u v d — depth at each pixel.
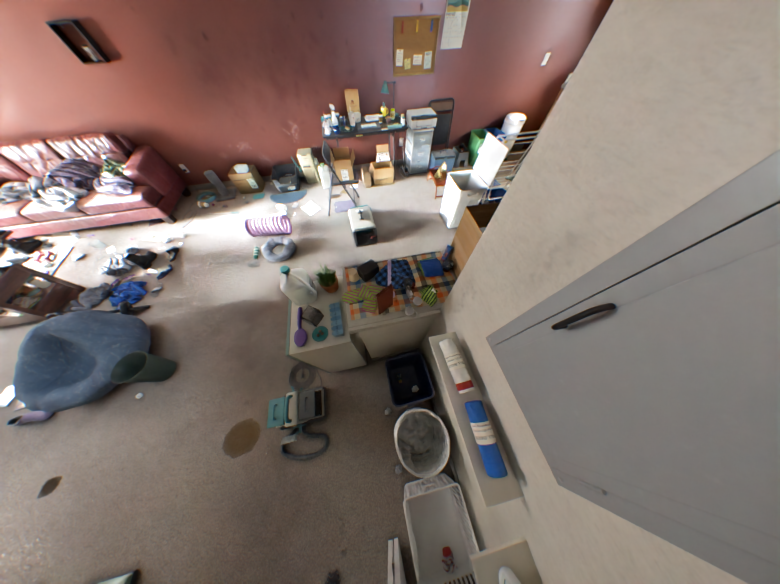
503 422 0.596
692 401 0.207
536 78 2.858
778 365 0.158
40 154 2.224
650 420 0.244
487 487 0.574
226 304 2.030
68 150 2.247
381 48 2.298
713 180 0.176
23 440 1.445
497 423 0.632
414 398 1.392
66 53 1.898
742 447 0.182
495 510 0.780
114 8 1.762
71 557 1.147
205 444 1.418
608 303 0.262
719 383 0.188
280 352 1.761
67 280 2.223
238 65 2.181
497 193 2.682
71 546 1.169
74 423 1.497
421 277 1.040
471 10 2.202
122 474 1.338
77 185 2.311
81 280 2.221
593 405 0.310
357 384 1.614
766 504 0.176
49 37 1.812
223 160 2.894
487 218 0.927
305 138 2.879
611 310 0.262
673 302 0.207
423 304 0.964
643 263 0.227
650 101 0.202
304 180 3.261
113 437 1.448
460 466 1.146
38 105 2.123
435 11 2.155
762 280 0.158
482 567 0.572
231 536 1.182
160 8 1.807
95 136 2.220
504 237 0.442
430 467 1.094
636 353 0.245
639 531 0.289
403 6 2.082
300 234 2.572
